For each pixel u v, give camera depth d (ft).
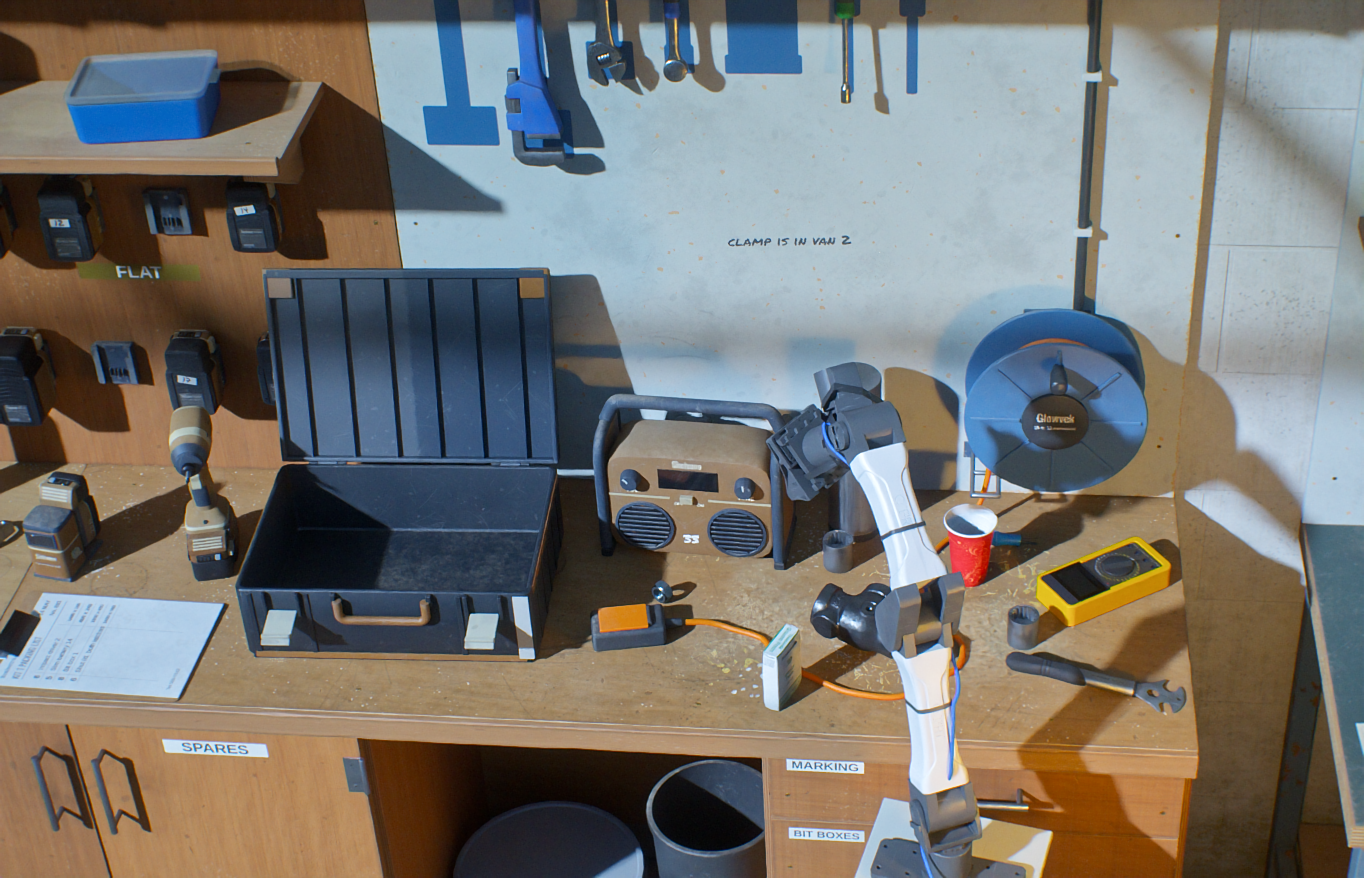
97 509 11.957
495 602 10.535
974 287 10.906
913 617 9.120
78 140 10.334
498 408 11.255
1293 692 12.062
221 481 12.099
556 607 11.077
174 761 10.943
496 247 11.120
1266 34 10.002
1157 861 10.497
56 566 11.404
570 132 10.678
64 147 10.286
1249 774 12.658
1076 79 10.181
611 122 10.619
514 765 13.296
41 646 11.036
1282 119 10.238
